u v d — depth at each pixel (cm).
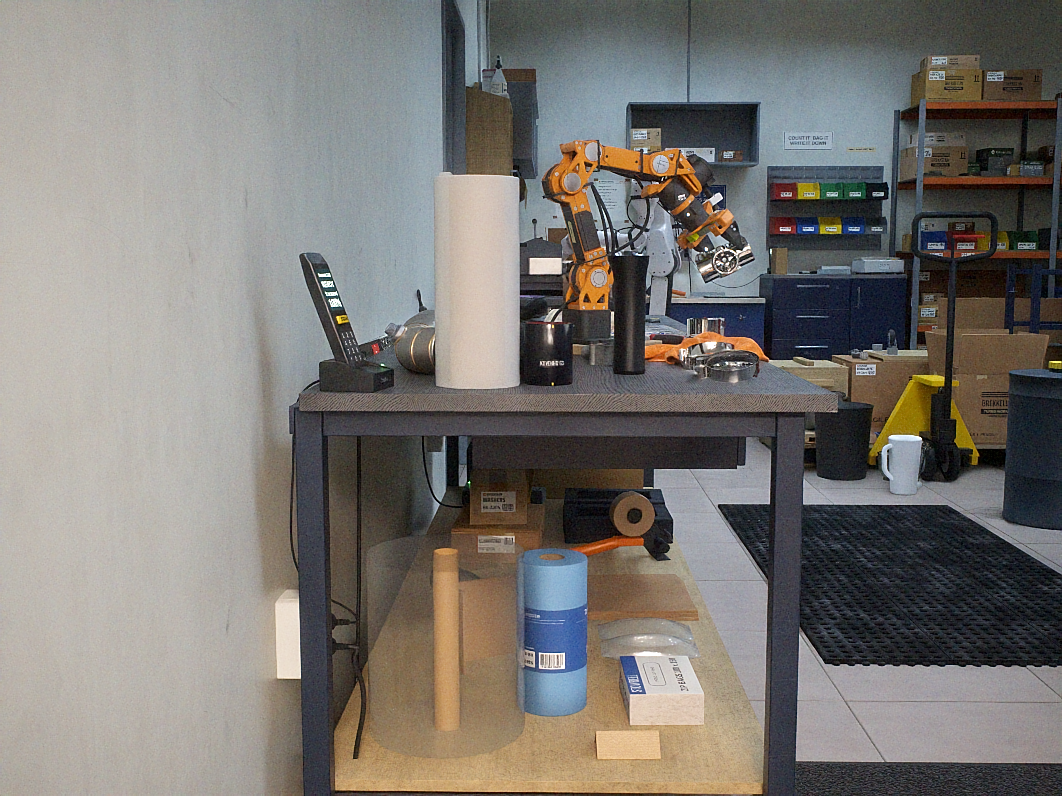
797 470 162.5
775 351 750.6
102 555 107.7
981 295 768.4
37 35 93.9
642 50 779.2
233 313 151.9
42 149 94.9
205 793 140.0
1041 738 237.3
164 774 125.1
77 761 102.1
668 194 237.7
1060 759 227.3
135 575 116.3
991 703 256.2
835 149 784.3
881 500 475.8
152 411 121.1
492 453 209.5
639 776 174.5
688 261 795.2
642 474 379.2
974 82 735.4
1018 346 537.6
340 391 160.7
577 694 198.9
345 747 185.0
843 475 519.1
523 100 606.8
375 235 274.2
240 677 155.7
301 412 163.0
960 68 735.9
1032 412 424.1
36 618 93.9
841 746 233.4
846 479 519.2
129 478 114.6
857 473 519.7
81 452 102.8
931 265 792.2
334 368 160.4
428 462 393.4
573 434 162.9
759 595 339.7
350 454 240.6
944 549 389.0
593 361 203.3
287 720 183.5
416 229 357.3
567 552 203.7
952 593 339.3
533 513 316.5
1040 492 424.2
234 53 152.1
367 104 261.9
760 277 791.4
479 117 557.3
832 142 783.7
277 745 176.8
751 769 176.9
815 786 214.1
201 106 137.9
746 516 439.9
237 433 153.9
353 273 243.8
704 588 347.0
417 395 158.7
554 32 779.0
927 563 371.2
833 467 520.1
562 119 785.6
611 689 210.2
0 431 87.7
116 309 111.0
